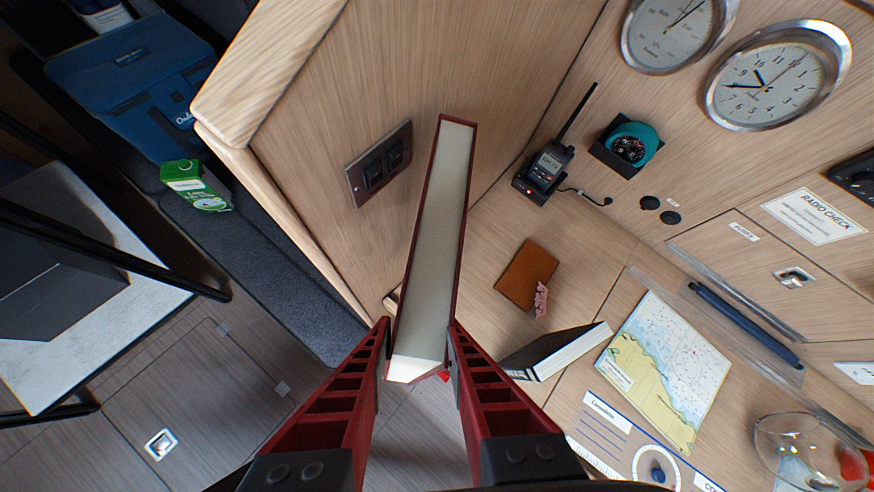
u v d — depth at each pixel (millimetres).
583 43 492
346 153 181
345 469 67
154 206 1398
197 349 1214
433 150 201
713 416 571
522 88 384
